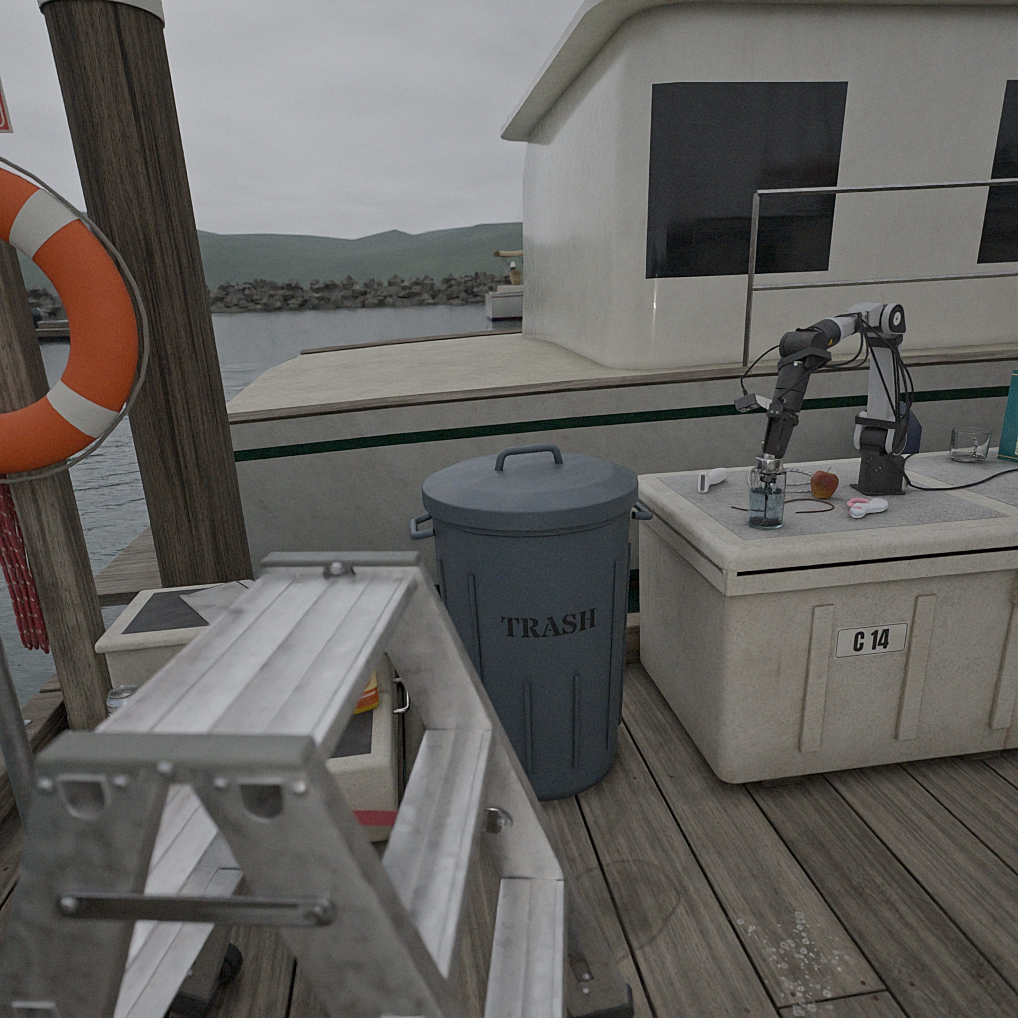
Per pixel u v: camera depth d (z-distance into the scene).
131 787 0.537
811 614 1.466
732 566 1.381
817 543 1.408
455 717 0.953
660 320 3.304
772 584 1.403
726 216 3.221
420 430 2.948
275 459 2.956
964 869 1.385
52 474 1.549
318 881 0.549
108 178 1.706
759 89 3.096
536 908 0.973
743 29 3.034
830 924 1.277
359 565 0.895
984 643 1.557
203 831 0.795
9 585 1.664
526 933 0.938
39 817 0.552
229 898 0.557
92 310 1.434
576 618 1.459
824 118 3.181
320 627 0.760
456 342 5.640
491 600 1.447
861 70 3.156
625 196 3.225
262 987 1.202
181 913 0.565
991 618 1.539
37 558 1.669
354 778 1.434
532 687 1.494
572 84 4.053
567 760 1.568
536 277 5.182
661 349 3.337
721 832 1.491
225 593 1.751
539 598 1.425
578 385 2.920
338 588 0.858
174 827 0.803
